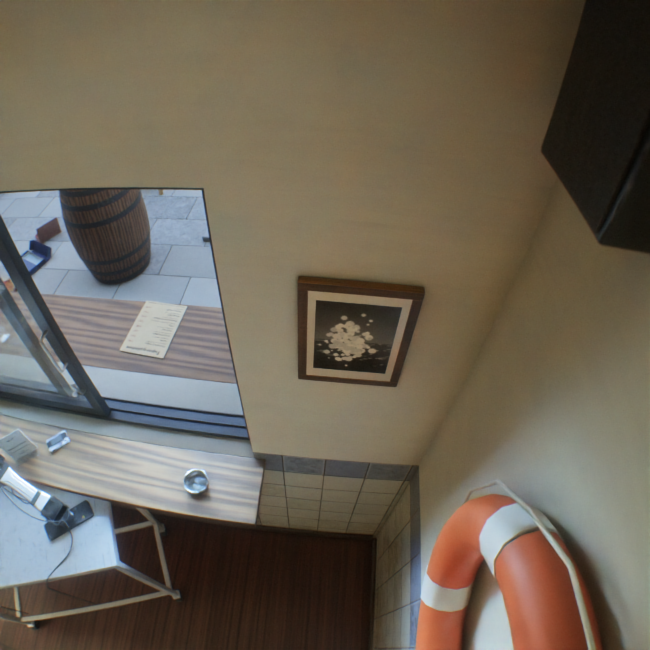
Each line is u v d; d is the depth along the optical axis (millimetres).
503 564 458
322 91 551
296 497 1762
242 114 584
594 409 476
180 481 1397
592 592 399
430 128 578
